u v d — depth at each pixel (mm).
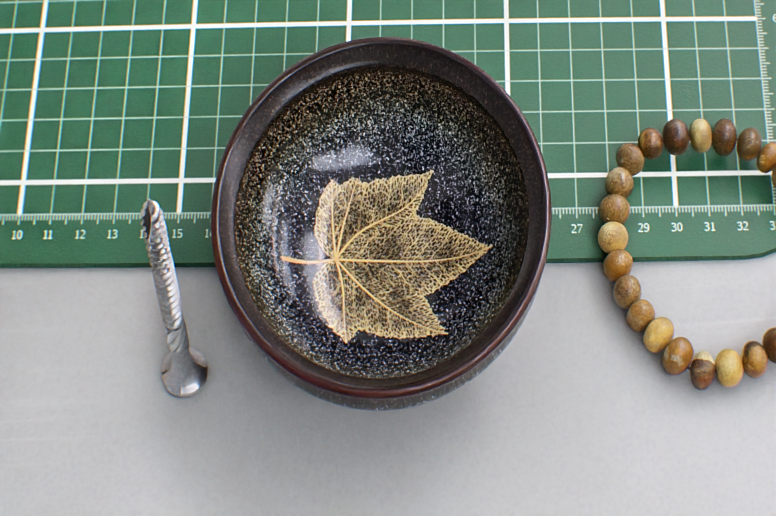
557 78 626
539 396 574
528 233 556
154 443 568
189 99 624
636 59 629
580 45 632
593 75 626
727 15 637
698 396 573
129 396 575
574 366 578
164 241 528
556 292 590
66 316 589
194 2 643
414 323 572
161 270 536
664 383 575
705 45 631
